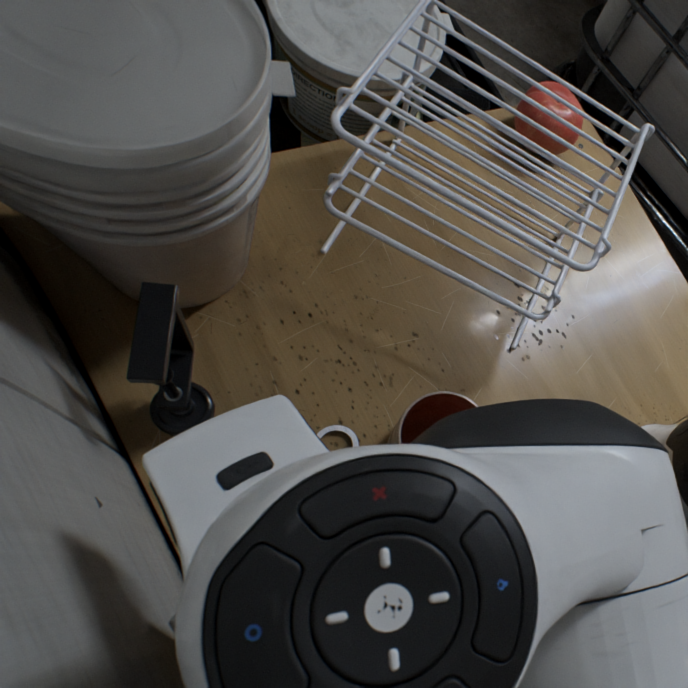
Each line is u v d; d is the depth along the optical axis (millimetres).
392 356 586
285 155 609
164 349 373
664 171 1808
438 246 647
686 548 215
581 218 485
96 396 493
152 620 316
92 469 352
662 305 752
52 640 204
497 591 134
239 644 118
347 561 126
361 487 132
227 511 141
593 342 690
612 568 179
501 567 136
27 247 490
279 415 267
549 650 183
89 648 226
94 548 282
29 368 345
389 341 589
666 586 198
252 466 250
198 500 237
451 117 464
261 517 134
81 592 242
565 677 181
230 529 130
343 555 126
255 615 119
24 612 198
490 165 465
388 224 631
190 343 447
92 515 305
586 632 184
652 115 1719
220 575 124
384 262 615
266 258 567
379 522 130
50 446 298
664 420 695
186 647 125
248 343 535
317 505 128
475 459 153
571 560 161
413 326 605
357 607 125
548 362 656
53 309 512
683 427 563
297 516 127
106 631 247
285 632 119
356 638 123
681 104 1636
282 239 579
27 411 295
